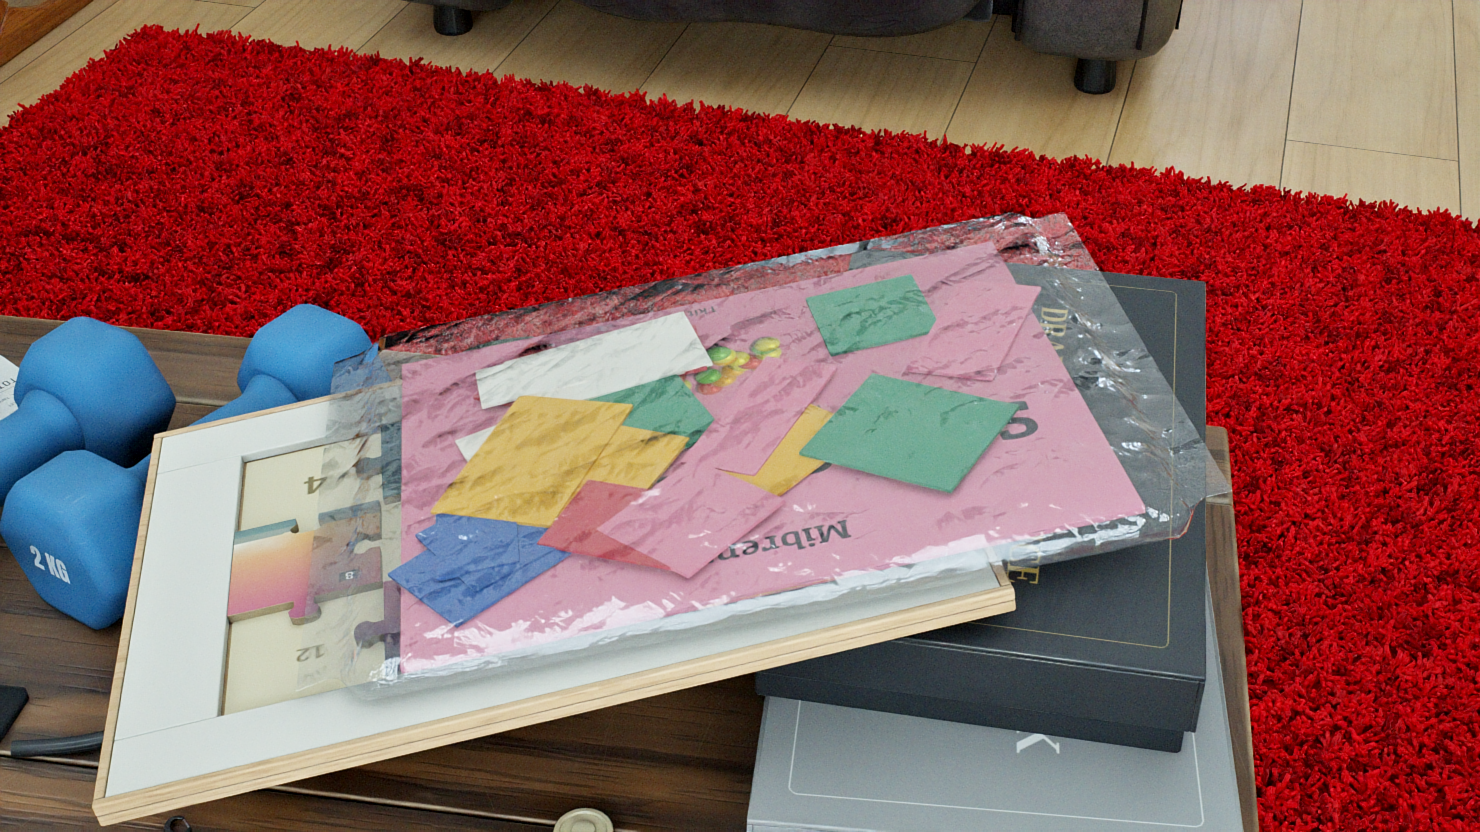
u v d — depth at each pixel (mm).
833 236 1895
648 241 1889
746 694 781
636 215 1940
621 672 652
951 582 666
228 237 1899
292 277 1824
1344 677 1366
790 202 1949
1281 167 2066
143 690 684
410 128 2092
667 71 2277
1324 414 1650
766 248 1865
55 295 1806
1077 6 2076
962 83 2245
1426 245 1861
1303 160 2079
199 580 736
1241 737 759
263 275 1826
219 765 644
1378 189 2023
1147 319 845
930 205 1937
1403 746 1309
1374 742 1323
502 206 1950
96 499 786
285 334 886
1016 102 2202
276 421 828
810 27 2136
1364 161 2076
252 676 688
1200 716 699
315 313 902
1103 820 657
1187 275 1817
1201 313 848
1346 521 1502
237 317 1762
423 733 644
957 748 686
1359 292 1796
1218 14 2407
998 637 672
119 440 878
